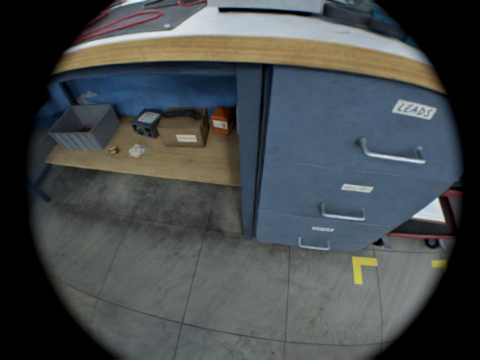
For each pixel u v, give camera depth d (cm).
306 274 80.2
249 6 25.9
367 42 20.4
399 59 19.3
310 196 48.3
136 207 100.1
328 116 29.3
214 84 99.0
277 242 80.3
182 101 110.3
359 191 43.6
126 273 80.6
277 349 64.5
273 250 86.6
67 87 103.7
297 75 25.0
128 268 81.9
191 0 36.3
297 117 30.4
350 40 20.4
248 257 84.9
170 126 91.8
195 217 96.5
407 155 32.5
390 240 87.2
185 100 109.5
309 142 34.2
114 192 105.8
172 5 33.3
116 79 102.5
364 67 21.1
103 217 96.6
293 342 65.8
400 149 31.8
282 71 24.9
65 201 102.3
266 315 71.6
